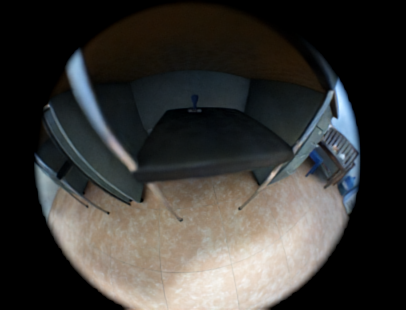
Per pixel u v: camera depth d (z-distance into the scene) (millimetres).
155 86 414
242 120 252
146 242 314
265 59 103
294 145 134
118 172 325
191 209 486
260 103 424
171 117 264
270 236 301
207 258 276
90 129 159
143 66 188
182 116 266
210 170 124
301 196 424
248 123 235
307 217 273
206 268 233
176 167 116
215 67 306
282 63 78
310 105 123
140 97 440
